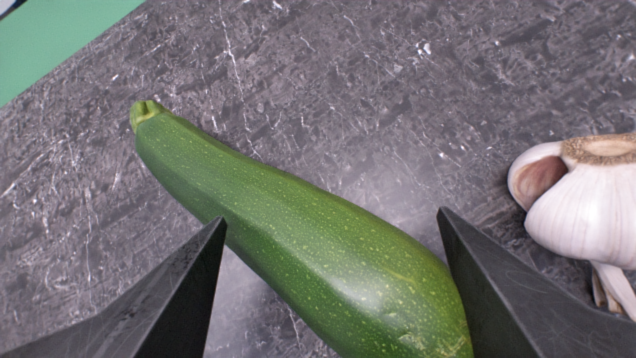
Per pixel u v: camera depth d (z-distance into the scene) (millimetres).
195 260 80
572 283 114
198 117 175
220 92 176
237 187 110
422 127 143
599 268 101
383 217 136
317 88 162
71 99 203
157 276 75
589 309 56
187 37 194
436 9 159
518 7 149
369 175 143
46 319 161
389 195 138
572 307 57
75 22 226
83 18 225
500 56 144
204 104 176
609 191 80
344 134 151
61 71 213
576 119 129
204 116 174
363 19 167
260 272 106
